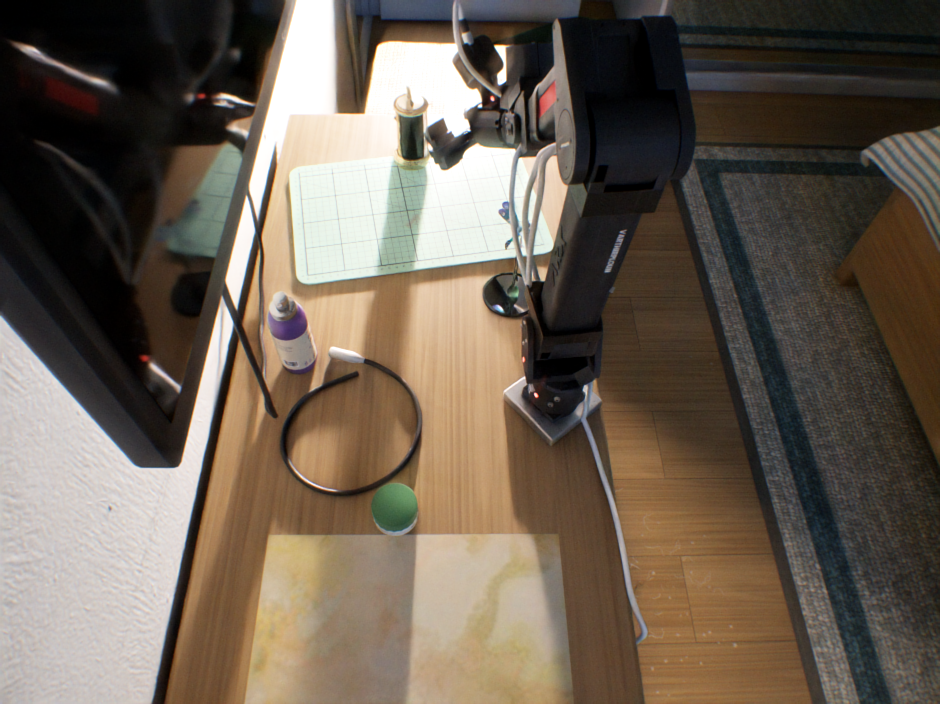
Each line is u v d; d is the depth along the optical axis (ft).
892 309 5.687
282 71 3.639
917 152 5.175
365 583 2.191
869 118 8.058
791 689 4.427
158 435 0.898
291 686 2.009
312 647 2.075
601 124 1.446
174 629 2.189
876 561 4.922
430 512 2.339
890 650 4.563
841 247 6.763
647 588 4.791
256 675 2.023
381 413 2.556
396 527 2.212
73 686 1.575
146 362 0.852
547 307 2.124
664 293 6.364
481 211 3.176
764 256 6.656
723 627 4.648
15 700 1.352
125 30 0.783
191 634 2.086
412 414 2.557
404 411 2.564
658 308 6.258
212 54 1.084
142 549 1.960
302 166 3.324
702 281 6.455
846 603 4.741
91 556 1.670
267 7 1.416
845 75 8.050
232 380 2.622
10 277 0.612
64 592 1.545
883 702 4.372
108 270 0.753
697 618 4.680
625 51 1.562
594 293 1.974
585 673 2.056
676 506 5.152
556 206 3.224
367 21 8.913
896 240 5.629
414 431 2.516
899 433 5.548
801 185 7.282
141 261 0.837
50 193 0.637
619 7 9.024
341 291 2.889
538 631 2.121
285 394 2.591
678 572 4.862
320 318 2.804
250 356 1.798
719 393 5.745
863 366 5.928
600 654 2.088
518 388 2.573
